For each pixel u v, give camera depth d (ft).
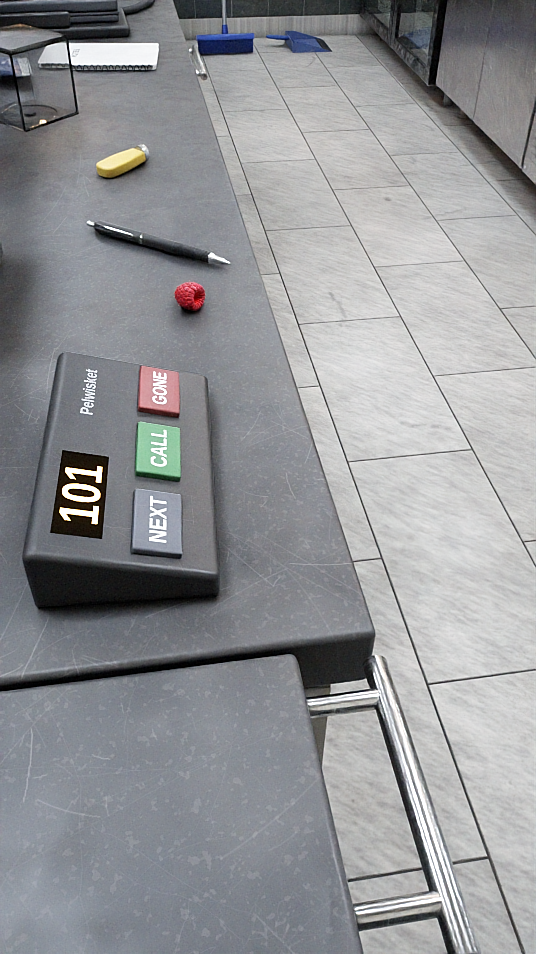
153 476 1.388
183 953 0.918
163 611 1.278
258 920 0.944
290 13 14.638
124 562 1.234
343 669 1.302
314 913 0.951
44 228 2.277
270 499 1.471
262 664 1.207
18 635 1.240
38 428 1.615
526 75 8.943
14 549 1.372
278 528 1.417
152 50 3.524
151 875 0.980
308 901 0.961
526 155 9.164
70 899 0.959
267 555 1.369
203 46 13.784
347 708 1.201
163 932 0.934
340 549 1.382
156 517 1.305
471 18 10.189
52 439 1.394
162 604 1.288
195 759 1.093
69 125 2.889
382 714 1.189
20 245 2.199
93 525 1.268
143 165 2.626
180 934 0.932
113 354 1.813
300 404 1.687
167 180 2.538
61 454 1.371
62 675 1.195
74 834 1.016
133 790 1.059
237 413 1.659
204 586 1.274
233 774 1.077
